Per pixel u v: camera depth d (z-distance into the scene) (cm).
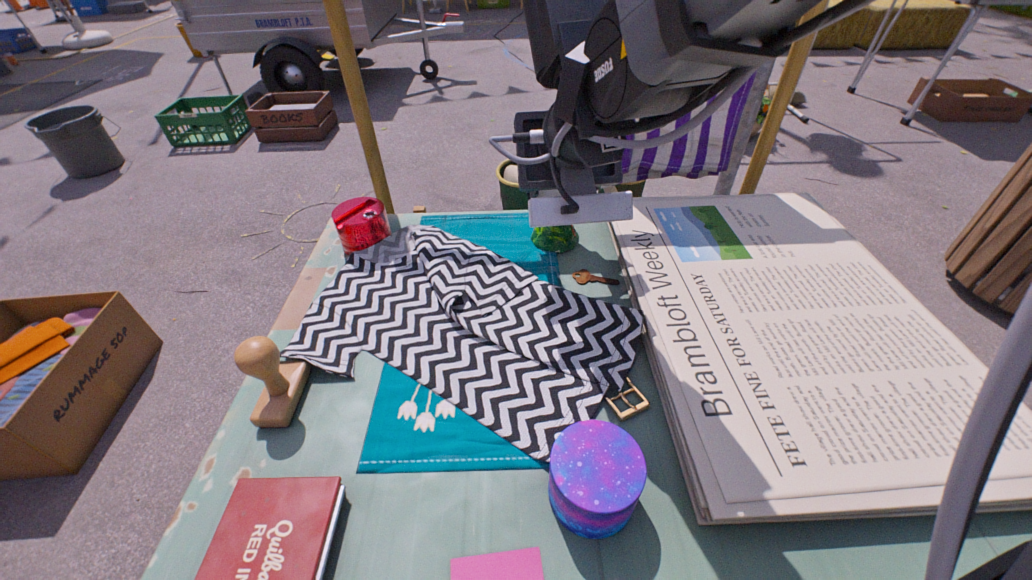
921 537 29.0
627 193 37.5
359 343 42.8
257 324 149.5
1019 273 133.3
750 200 56.5
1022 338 8.3
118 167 242.9
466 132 265.8
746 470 30.4
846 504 28.5
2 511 103.8
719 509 28.5
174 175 233.5
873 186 209.3
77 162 227.5
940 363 36.7
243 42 288.9
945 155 232.5
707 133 59.1
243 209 205.6
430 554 29.1
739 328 40.2
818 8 48.9
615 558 28.7
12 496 106.5
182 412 124.1
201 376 133.5
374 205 52.8
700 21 17.1
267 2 273.8
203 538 30.0
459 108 295.9
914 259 167.8
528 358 40.9
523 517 30.8
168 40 475.5
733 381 35.9
